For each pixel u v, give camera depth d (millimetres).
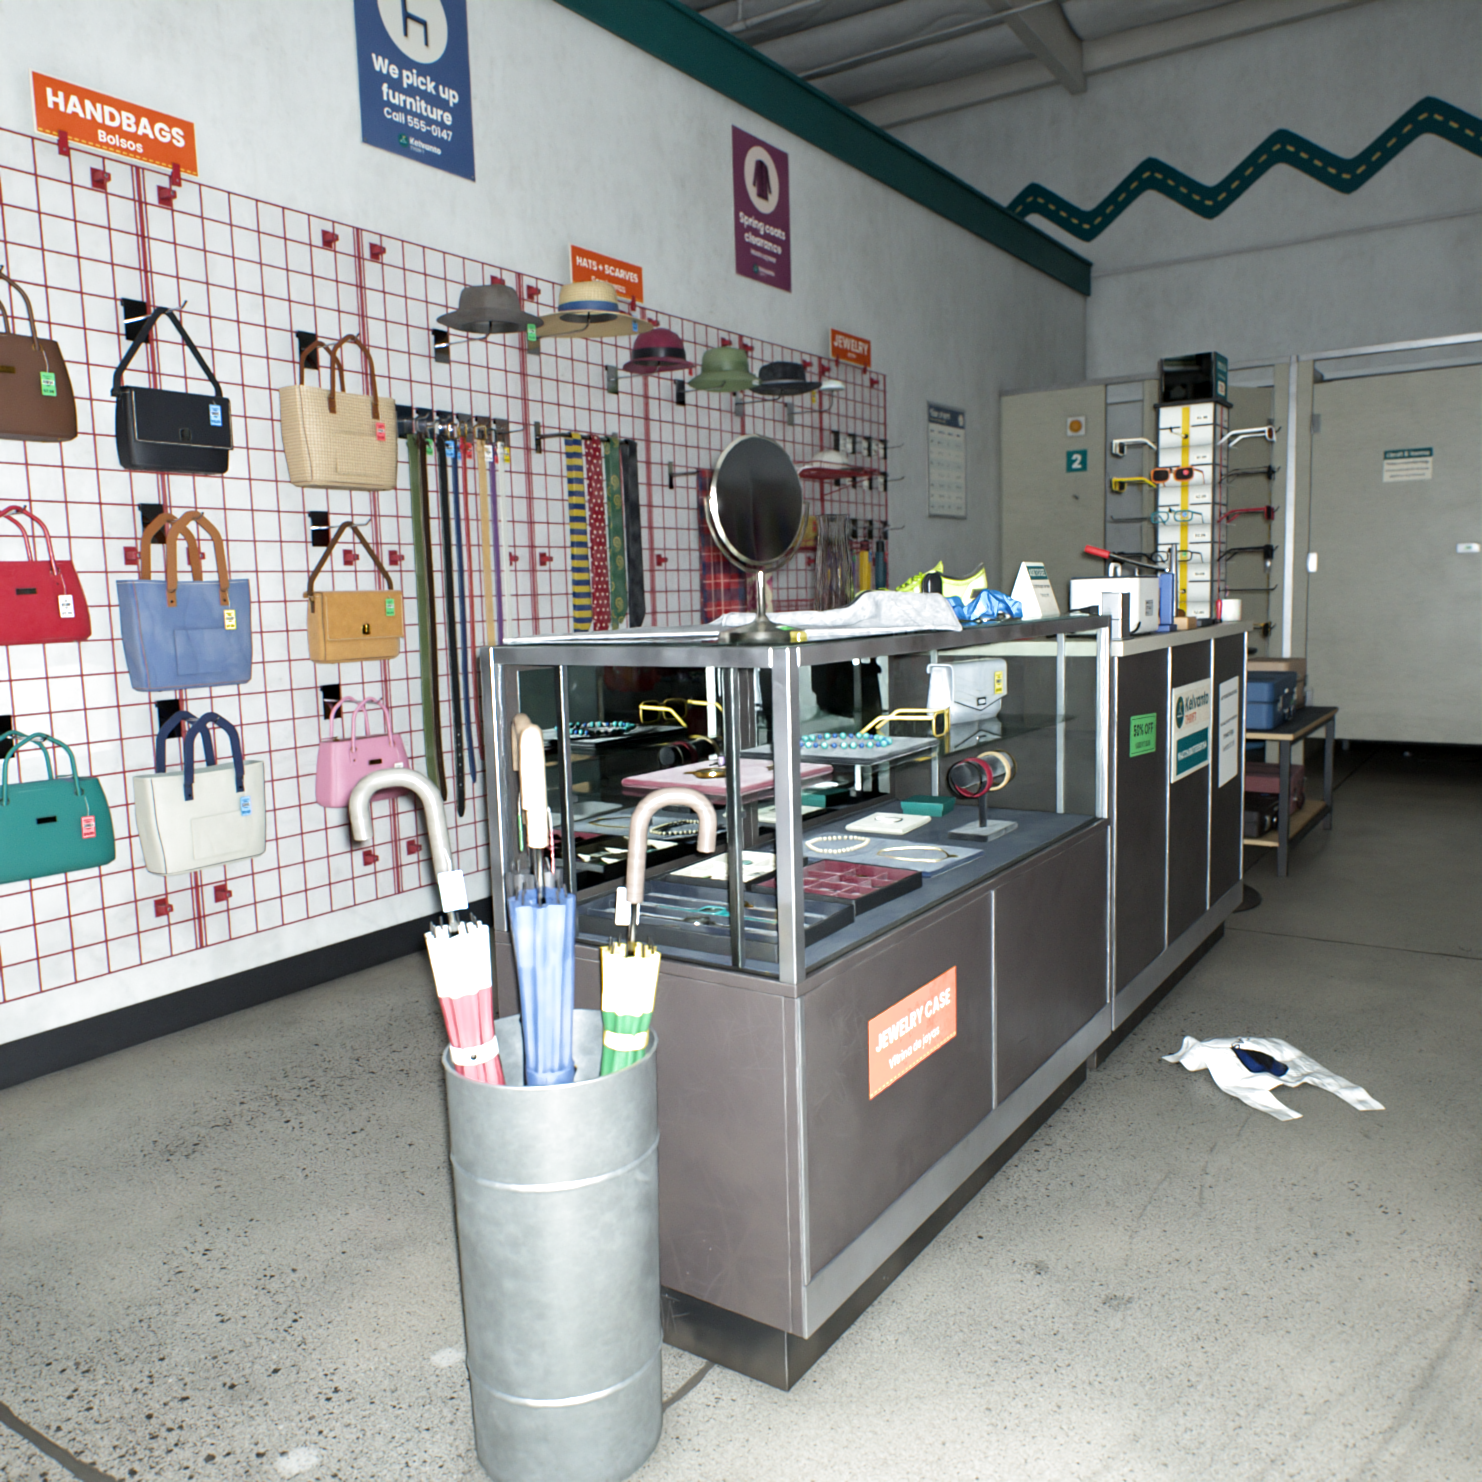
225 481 3037
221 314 3009
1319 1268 1831
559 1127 1345
